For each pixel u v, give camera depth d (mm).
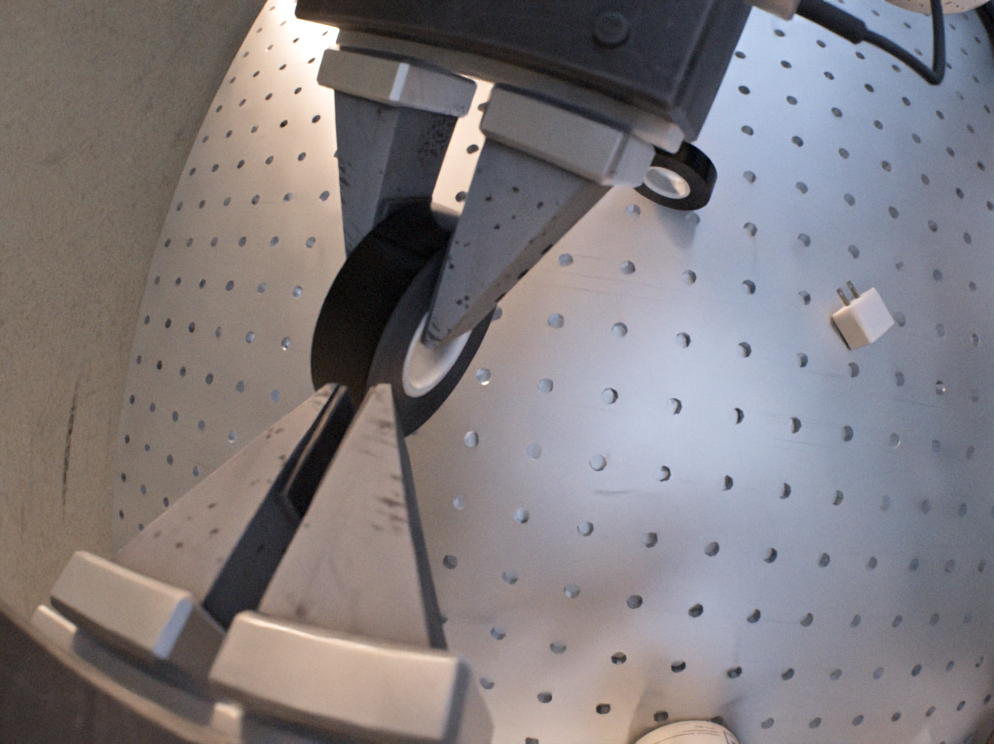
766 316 321
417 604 53
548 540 338
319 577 56
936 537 258
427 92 100
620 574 322
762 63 342
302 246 424
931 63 292
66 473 492
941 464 266
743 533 305
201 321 447
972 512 249
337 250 413
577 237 363
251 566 64
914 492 271
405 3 75
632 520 326
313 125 447
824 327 308
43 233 413
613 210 359
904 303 291
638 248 350
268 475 74
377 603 53
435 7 72
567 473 342
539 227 93
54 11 294
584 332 352
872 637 261
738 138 341
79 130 421
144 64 486
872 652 258
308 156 441
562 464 343
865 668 257
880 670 256
